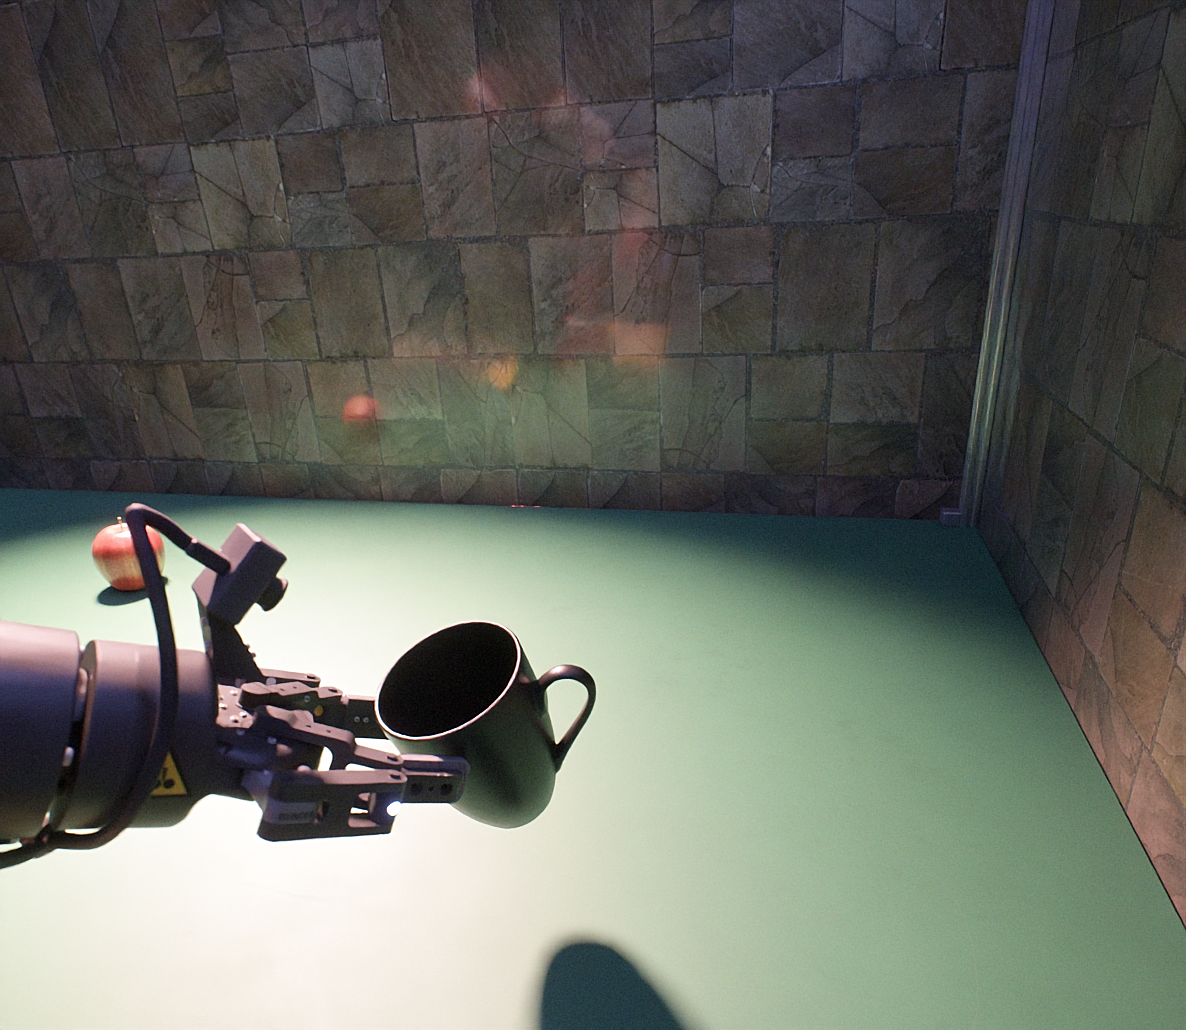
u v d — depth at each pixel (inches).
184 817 12.84
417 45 35.85
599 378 39.92
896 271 34.84
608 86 34.67
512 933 18.50
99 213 42.94
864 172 33.65
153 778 11.80
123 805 11.90
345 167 38.79
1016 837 20.24
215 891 20.15
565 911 18.98
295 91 37.93
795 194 34.59
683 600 32.81
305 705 15.85
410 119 37.18
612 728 25.31
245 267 42.14
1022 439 31.15
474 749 15.52
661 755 23.98
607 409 40.46
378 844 21.31
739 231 35.71
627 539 38.82
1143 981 16.50
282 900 19.77
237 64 38.08
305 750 13.85
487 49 35.23
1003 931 17.78
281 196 40.14
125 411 47.71
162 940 18.87
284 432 45.60
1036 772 22.35
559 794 22.68
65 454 50.14
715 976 17.19
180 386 46.07
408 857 20.83
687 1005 16.62
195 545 12.73
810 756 23.54
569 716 26.03
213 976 17.90
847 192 34.09
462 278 39.58
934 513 38.59
